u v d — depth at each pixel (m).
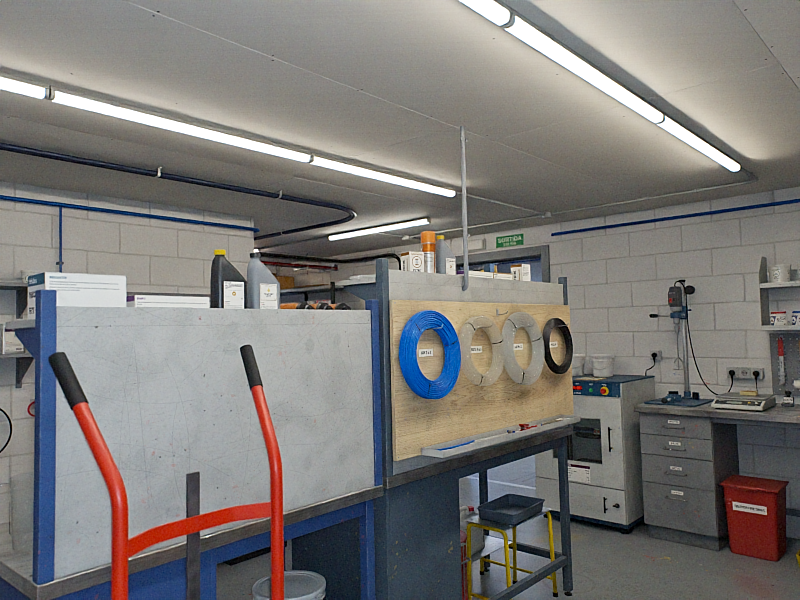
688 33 1.972
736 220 4.493
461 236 6.081
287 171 3.498
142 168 3.374
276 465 1.606
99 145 2.960
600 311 5.156
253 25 1.846
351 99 2.443
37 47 1.963
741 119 2.814
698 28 1.941
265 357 1.969
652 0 1.766
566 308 3.417
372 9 1.771
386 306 2.383
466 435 2.682
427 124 2.758
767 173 3.843
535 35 1.870
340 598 2.522
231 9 1.754
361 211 4.702
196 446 1.780
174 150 3.060
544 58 2.119
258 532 1.907
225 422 1.852
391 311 2.379
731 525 3.970
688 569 3.722
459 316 2.688
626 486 4.345
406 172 3.582
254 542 1.933
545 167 3.548
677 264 4.756
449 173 3.629
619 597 3.356
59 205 3.757
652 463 4.237
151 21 1.813
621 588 3.470
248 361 1.764
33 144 2.927
